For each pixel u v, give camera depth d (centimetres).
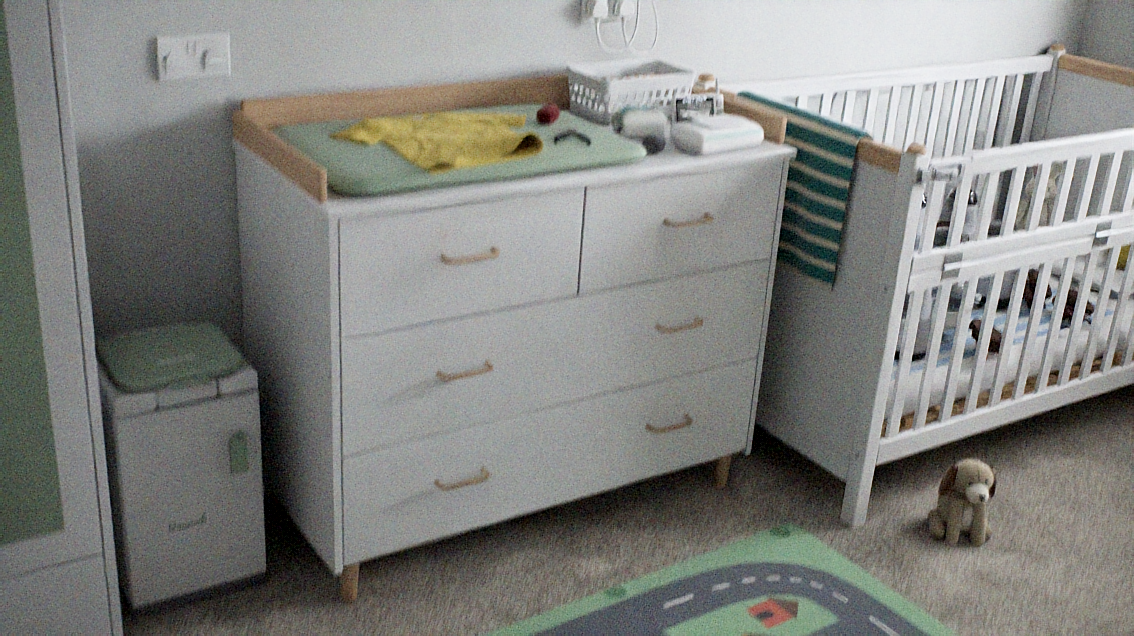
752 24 325.6
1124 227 313.9
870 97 352.5
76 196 193.5
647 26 307.6
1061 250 302.2
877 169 272.5
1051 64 390.6
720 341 286.6
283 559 271.7
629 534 288.8
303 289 237.9
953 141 379.1
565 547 282.3
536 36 291.3
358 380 236.5
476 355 249.7
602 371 269.9
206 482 246.1
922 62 366.1
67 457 208.2
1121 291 325.6
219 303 272.0
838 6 339.9
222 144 259.4
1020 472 327.0
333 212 219.5
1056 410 362.4
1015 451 337.6
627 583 270.2
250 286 265.7
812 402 302.9
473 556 276.9
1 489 203.8
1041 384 320.0
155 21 243.1
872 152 271.8
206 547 251.5
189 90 251.6
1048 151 285.1
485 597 263.3
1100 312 322.9
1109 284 320.4
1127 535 301.2
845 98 347.8
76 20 235.2
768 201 278.7
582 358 265.4
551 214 247.2
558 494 276.1
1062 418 357.8
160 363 238.8
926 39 363.5
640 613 260.2
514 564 275.2
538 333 256.4
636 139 276.0
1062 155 288.5
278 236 245.1
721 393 293.1
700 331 281.9
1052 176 377.9
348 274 227.0
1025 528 301.4
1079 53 403.1
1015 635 261.9
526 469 268.2
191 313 269.3
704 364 286.5
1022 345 319.6
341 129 256.0
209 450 243.9
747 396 298.5
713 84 317.3
